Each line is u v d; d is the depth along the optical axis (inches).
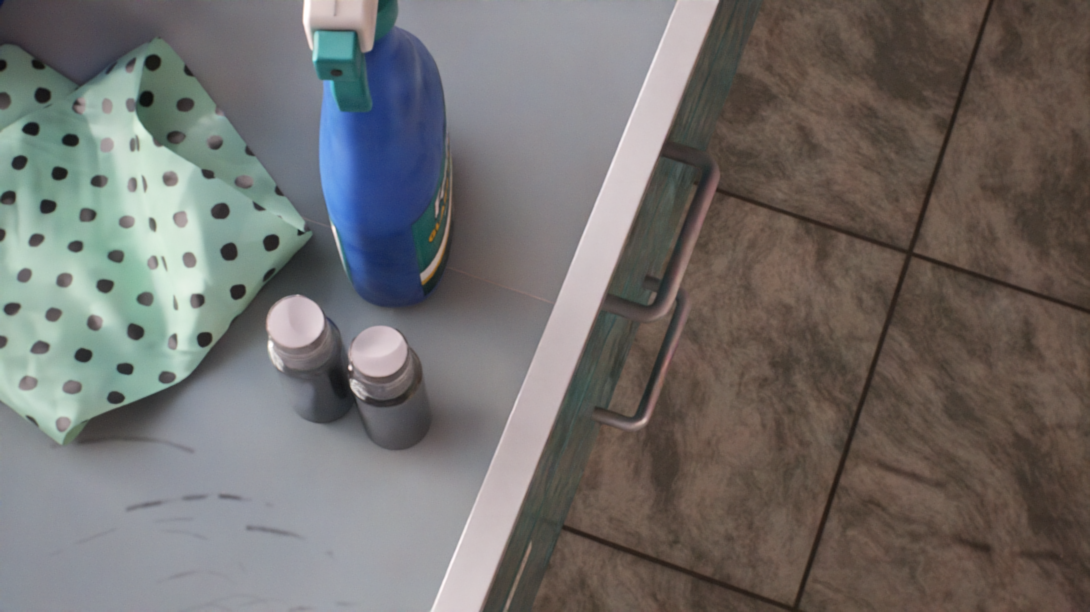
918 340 56.87
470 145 35.51
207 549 32.31
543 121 35.71
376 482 32.78
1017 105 60.18
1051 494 54.84
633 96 35.92
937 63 60.84
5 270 33.92
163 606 31.90
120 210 34.77
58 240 34.23
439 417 33.27
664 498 54.88
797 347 56.80
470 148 35.48
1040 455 55.34
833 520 54.57
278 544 32.34
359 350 29.66
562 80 36.07
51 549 32.33
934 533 54.39
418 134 29.79
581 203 34.99
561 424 40.31
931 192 58.92
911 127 59.88
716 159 59.46
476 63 36.24
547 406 33.32
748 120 60.03
